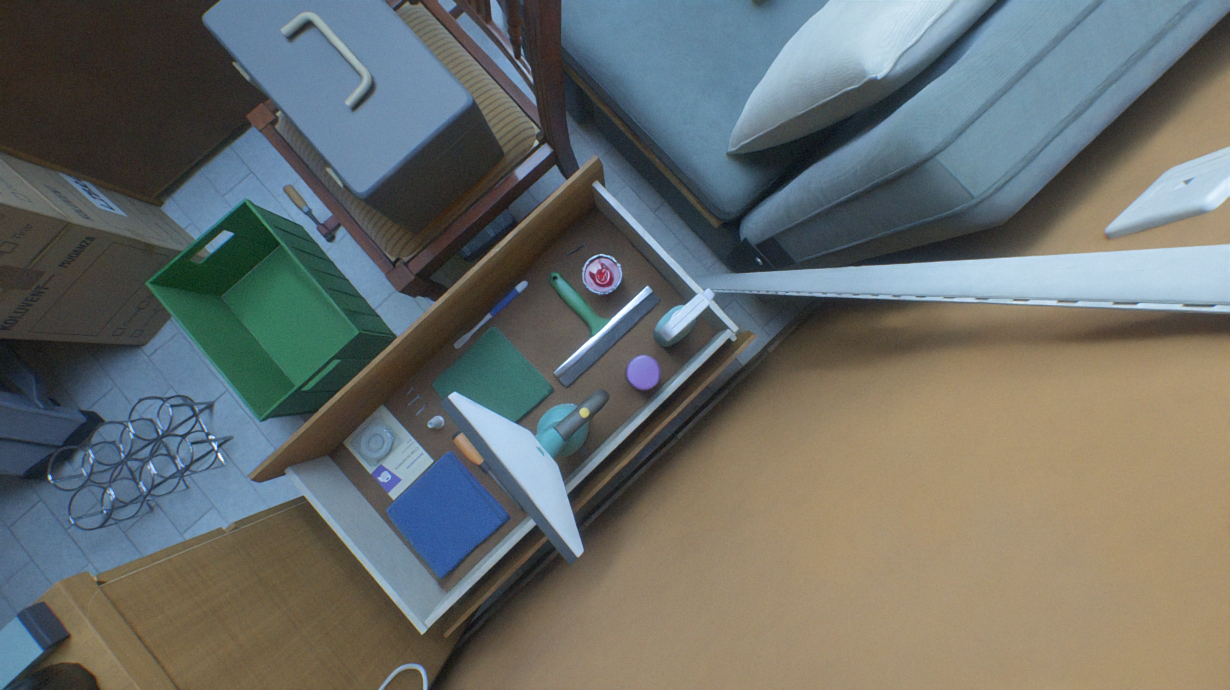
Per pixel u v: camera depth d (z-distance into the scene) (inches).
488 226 55.45
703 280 50.17
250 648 28.74
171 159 53.08
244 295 54.96
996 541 11.47
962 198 20.10
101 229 43.26
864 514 16.16
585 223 43.33
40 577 52.86
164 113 49.08
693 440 45.03
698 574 21.83
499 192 38.59
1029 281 15.84
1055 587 9.62
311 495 36.71
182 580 28.47
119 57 43.12
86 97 43.66
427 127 29.55
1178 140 21.01
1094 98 19.73
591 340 41.94
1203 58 26.60
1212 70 24.39
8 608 52.61
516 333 42.54
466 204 38.42
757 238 39.05
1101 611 8.71
